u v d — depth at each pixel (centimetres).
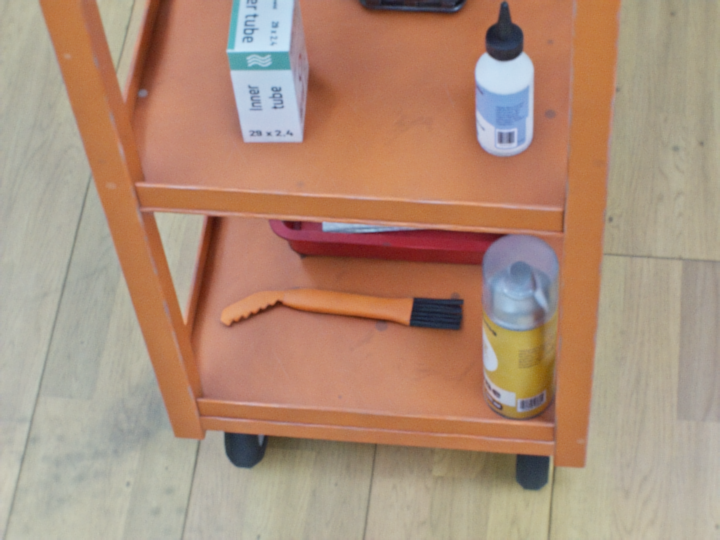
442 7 149.1
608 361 188.9
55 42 125.3
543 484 177.1
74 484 185.3
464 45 148.1
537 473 175.0
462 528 179.8
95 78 128.1
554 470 182.6
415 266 176.4
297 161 142.9
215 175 142.7
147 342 158.2
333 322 173.6
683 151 202.7
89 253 200.7
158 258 148.8
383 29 149.6
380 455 184.8
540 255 176.1
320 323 173.7
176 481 184.7
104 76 128.8
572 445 164.5
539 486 176.8
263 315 174.6
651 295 192.8
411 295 174.7
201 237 176.6
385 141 143.4
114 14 219.4
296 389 170.0
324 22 150.5
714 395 185.8
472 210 136.7
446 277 175.5
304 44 145.1
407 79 146.6
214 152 143.9
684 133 204.0
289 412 166.5
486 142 140.9
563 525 179.2
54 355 193.8
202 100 146.9
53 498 184.6
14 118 211.8
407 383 169.5
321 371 170.8
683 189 199.9
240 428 169.8
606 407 186.0
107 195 140.1
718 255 194.9
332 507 182.0
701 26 212.2
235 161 143.3
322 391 169.7
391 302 173.0
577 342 149.7
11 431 189.2
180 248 200.2
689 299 192.2
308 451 185.6
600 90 122.6
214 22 151.3
